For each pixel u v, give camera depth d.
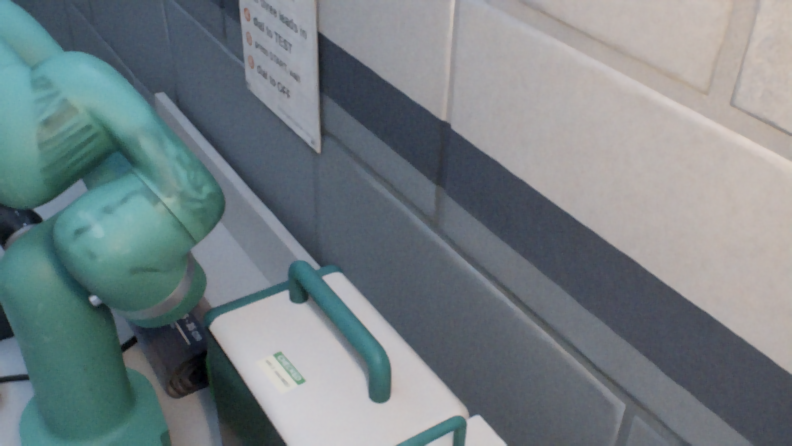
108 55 1.571
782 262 0.427
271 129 0.977
